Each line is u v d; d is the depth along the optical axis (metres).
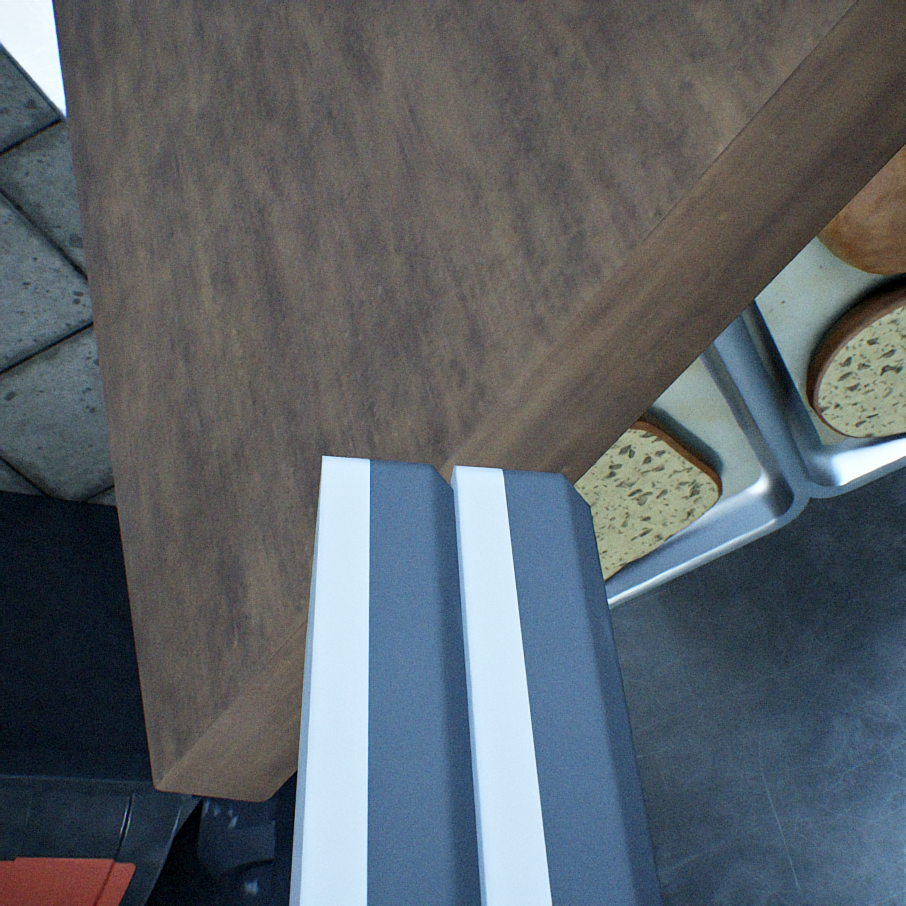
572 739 0.080
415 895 0.071
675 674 1.904
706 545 0.805
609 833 0.075
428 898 0.071
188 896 2.030
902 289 0.696
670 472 0.752
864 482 0.790
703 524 0.809
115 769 1.680
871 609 1.841
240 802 0.415
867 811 1.717
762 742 1.811
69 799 1.668
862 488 1.930
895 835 1.691
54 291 1.720
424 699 0.082
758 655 1.871
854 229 0.643
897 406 0.751
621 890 0.073
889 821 1.701
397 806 0.075
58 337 1.771
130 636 1.853
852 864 1.694
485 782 0.077
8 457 1.898
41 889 1.706
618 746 0.081
